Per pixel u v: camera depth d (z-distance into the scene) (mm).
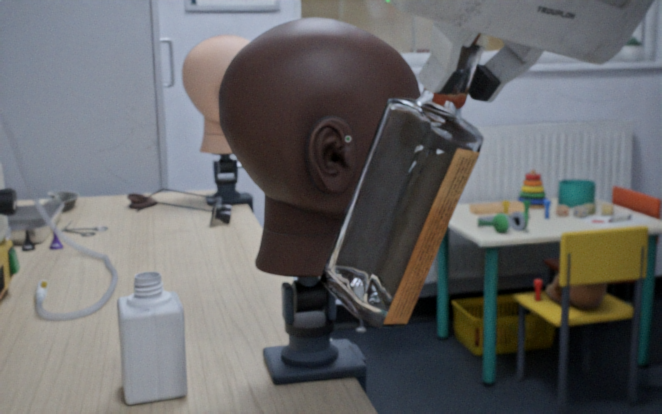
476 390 2508
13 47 1788
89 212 1629
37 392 774
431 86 457
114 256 1278
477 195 3019
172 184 2846
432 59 457
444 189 468
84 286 1119
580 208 2661
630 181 3251
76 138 1852
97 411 731
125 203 1717
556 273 3252
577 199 2811
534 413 2345
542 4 432
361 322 3034
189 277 1154
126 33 1836
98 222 1533
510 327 2968
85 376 810
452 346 2876
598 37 479
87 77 1834
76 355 866
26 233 1322
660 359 2724
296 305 796
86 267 1217
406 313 499
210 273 1172
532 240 2428
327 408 729
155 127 1887
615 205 2862
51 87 1821
